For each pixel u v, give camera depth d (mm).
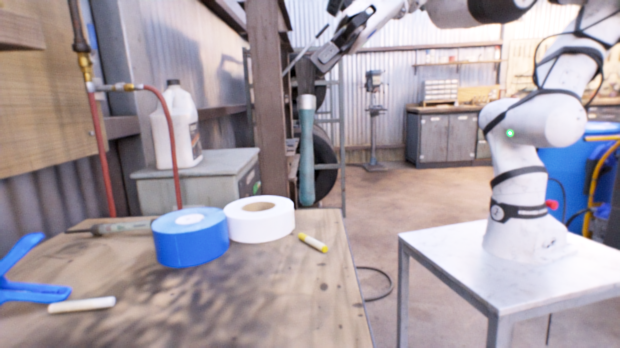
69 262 635
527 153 811
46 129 762
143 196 1107
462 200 3543
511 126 759
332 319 437
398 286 1016
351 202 3643
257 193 1458
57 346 413
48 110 771
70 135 835
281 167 1828
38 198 880
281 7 1763
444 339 1581
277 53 1688
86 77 827
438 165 5041
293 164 2217
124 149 1227
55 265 626
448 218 3063
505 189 798
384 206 3466
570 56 722
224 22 2867
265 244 671
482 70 5422
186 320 449
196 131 1208
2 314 485
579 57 715
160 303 490
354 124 5639
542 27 5267
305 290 505
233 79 3118
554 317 1702
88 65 822
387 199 3690
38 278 581
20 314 483
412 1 532
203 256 601
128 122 1131
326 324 428
